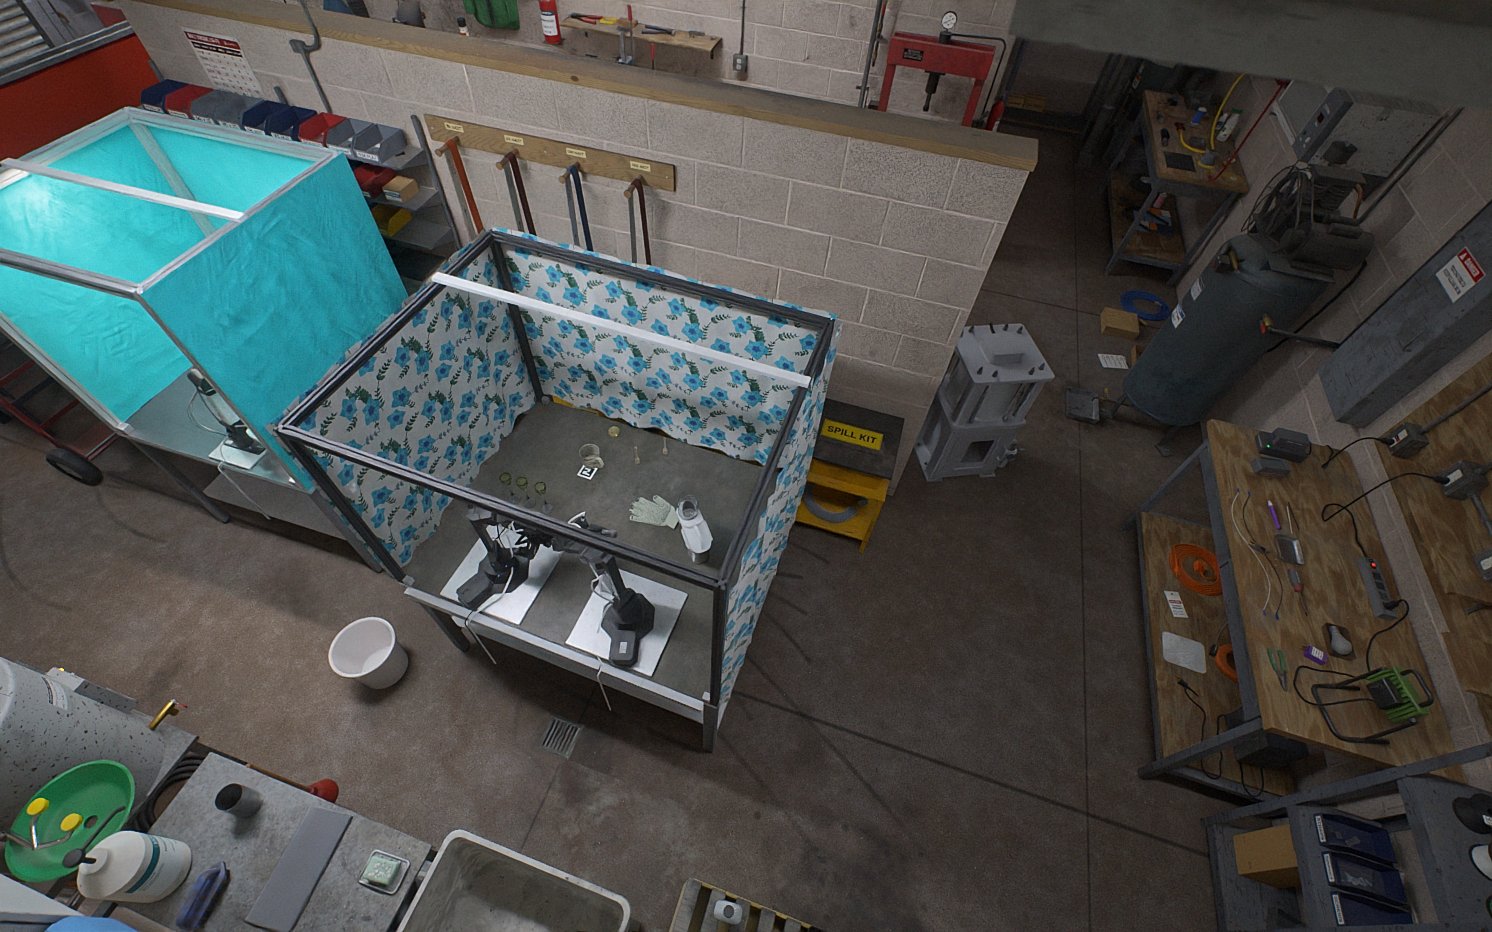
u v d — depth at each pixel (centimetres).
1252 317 323.6
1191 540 340.7
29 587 323.0
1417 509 230.0
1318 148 315.2
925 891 257.9
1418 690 224.2
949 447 360.0
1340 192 300.9
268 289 229.9
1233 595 256.9
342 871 183.2
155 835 186.9
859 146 232.4
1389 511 263.7
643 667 234.0
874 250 261.8
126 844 166.7
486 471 287.3
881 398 322.7
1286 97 352.6
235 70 295.3
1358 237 287.0
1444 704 220.9
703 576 156.1
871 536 360.5
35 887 172.6
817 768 284.7
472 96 267.3
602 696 300.5
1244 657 241.0
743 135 243.2
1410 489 235.6
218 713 289.4
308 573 333.5
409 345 222.1
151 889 171.4
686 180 264.9
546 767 280.8
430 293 217.8
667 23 481.9
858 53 456.7
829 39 455.8
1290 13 57.8
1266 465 279.3
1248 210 439.4
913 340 289.3
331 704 293.7
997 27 420.0
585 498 280.3
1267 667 227.3
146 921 213.2
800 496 276.2
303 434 178.3
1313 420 321.9
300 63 281.6
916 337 287.9
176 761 235.3
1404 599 246.3
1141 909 257.0
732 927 234.5
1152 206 551.2
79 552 336.0
